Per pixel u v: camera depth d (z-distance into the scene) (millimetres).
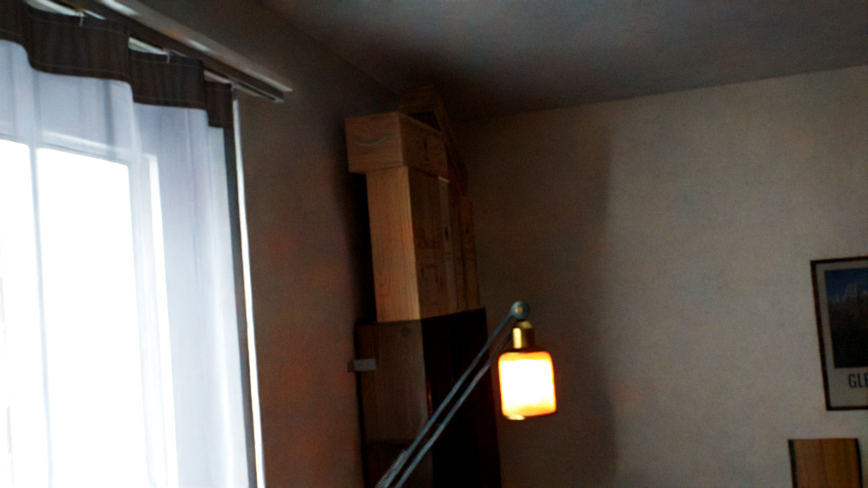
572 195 3332
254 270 1778
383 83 2746
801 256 3096
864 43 2749
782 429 3097
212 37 1698
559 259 3338
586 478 3284
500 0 2048
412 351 2229
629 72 2870
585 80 2932
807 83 3109
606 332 3280
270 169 1897
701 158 3202
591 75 2868
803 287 3091
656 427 3218
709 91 3202
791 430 3088
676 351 3206
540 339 3349
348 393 2224
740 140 3166
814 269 3066
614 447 3259
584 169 3322
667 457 3204
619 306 3269
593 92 3129
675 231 3220
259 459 1598
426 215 2369
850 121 3065
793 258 3104
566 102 3263
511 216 3396
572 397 3308
